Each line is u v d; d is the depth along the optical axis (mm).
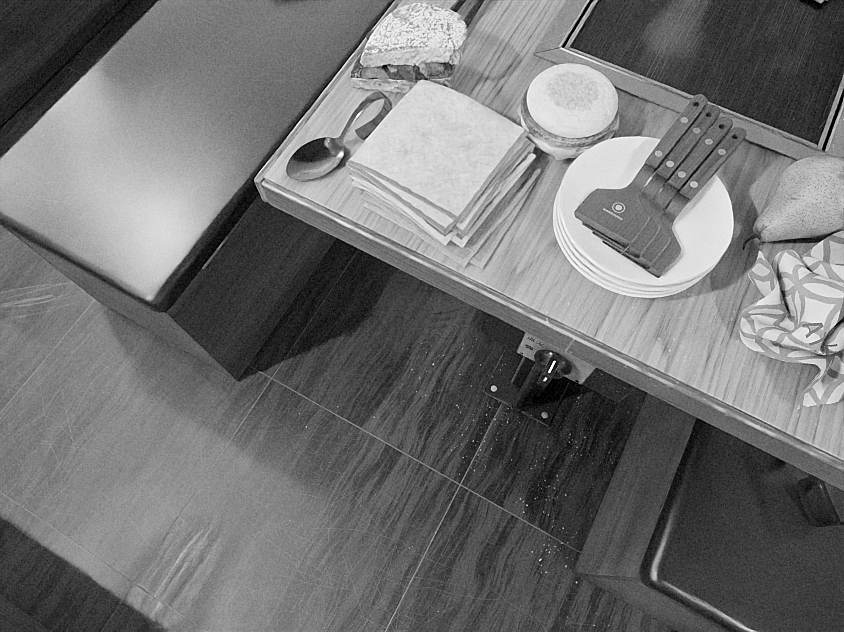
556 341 572
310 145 625
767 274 535
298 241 1205
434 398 1240
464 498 1163
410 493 1166
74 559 1121
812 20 719
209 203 924
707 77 685
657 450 964
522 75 668
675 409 980
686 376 533
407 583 1104
